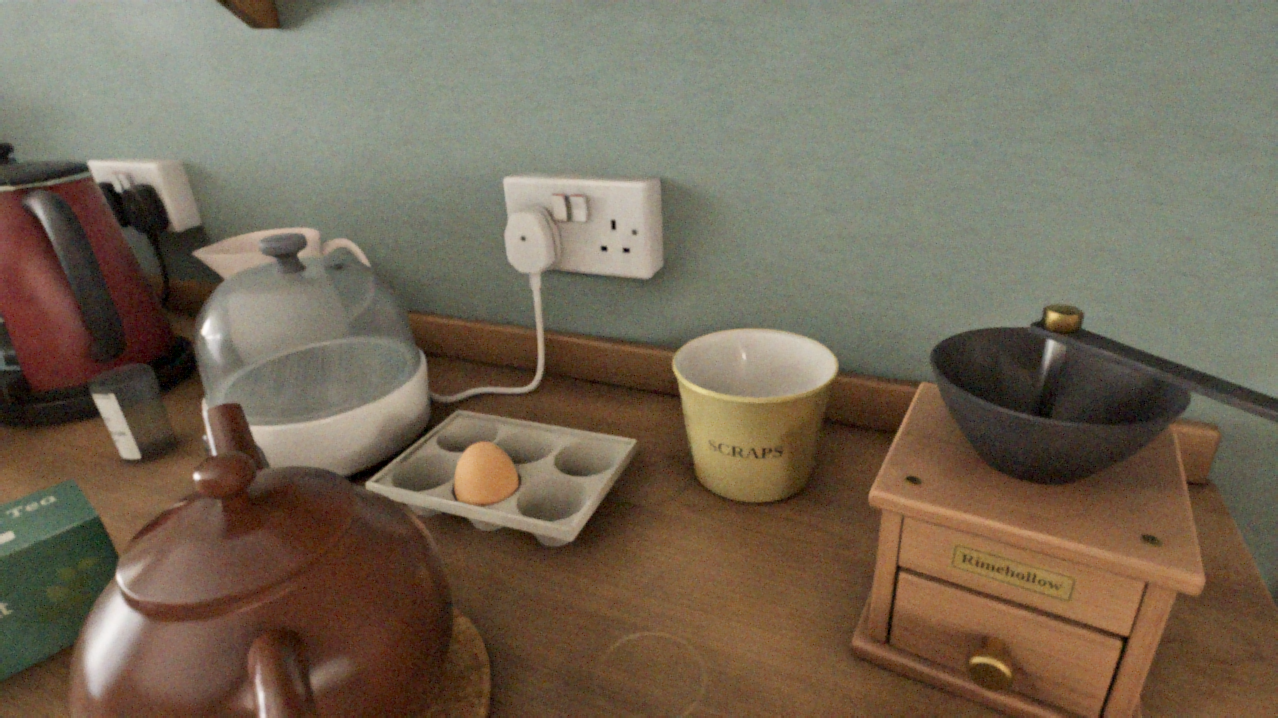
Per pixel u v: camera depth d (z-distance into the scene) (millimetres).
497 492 459
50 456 599
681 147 582
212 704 245
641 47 562
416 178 714
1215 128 431
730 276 611
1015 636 319
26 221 608
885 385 553
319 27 689
